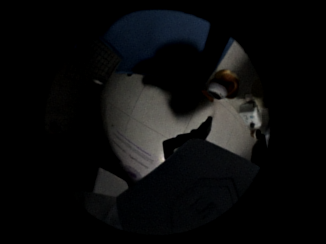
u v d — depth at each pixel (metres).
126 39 0.083
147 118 0.314
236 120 0.172
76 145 0.374
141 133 0.326
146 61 0.187
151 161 0.315
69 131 0.260
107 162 0.462
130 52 0.174
